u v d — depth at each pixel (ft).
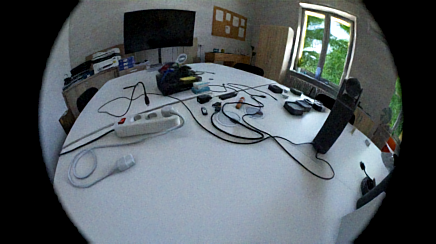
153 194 0.464
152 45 4.034
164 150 0.759
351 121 1.542
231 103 1.497
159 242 0.231
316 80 5.732
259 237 0.306
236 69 4.218
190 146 0.830
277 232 0.312
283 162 0.740
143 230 0.257
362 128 2.792
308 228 0.269
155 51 5.134
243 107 1.545
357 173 0.476
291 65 7.414
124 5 2.118
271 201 0.490
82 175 0.294
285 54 6.408
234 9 6.307
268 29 6.373
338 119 0.625
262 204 0.480
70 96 1.604
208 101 1.458
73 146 0.416
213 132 0.992
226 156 0.783
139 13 2.515
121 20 2.638
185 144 0.841
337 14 2.204
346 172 0.558
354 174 0.488
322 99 2.238
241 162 0.744
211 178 0.625
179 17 3.866
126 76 2.861
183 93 1.612
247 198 0.519
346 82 0.516
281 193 0.527
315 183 0.537
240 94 1.949
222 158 0.765
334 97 4.923
